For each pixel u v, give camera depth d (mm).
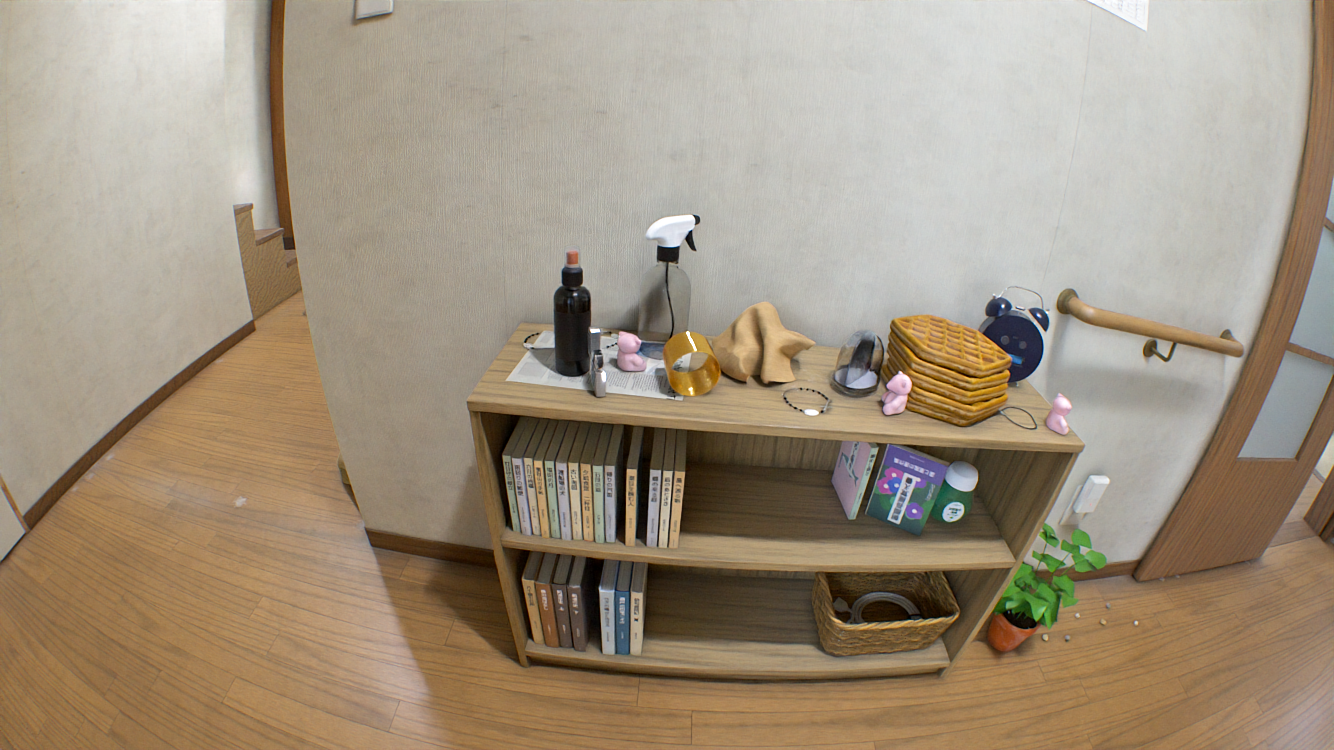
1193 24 551
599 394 698
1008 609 989
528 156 764
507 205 802
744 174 776
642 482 946
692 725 900
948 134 727
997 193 766
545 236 827
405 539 1161
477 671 947
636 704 932
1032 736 838
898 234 811
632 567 919
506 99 720
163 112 1275
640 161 769
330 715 780
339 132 729
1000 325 788
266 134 2901
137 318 1378
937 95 698
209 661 780
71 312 1027
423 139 745
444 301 881
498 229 821
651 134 749
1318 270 714
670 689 968
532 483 760
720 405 706
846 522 890
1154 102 647
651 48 685
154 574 910
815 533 863
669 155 764
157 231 1417
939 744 852
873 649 973
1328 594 970
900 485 852
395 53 672
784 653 988
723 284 862
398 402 983
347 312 890
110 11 798
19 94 549
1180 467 1039
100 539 924
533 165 771
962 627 945
